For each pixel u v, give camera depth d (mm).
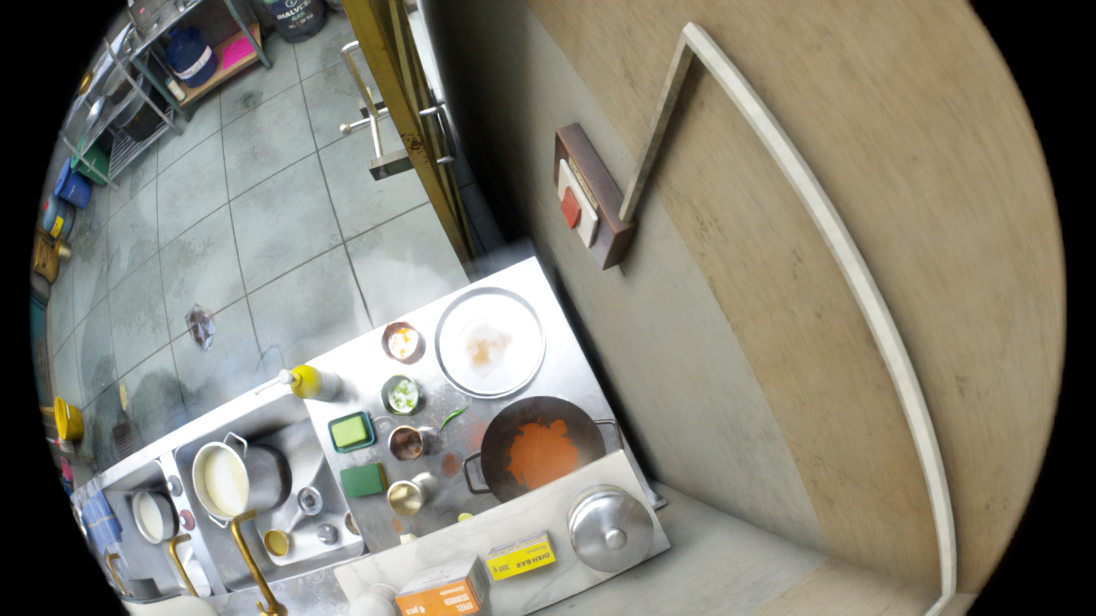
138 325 1905
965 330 156
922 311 183
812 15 167
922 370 194
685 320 508
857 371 254
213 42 2147
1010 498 121
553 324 1062
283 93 2236
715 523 630
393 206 2059
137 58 1486
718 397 505
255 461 1067
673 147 365
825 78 183
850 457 288
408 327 1054
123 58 1611
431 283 1975
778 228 281
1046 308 94
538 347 1027
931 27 105
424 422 1006
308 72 2269
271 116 2197
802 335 303
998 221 117
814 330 286
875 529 273
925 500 208
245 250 2007
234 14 1765
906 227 176
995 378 139
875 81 154
